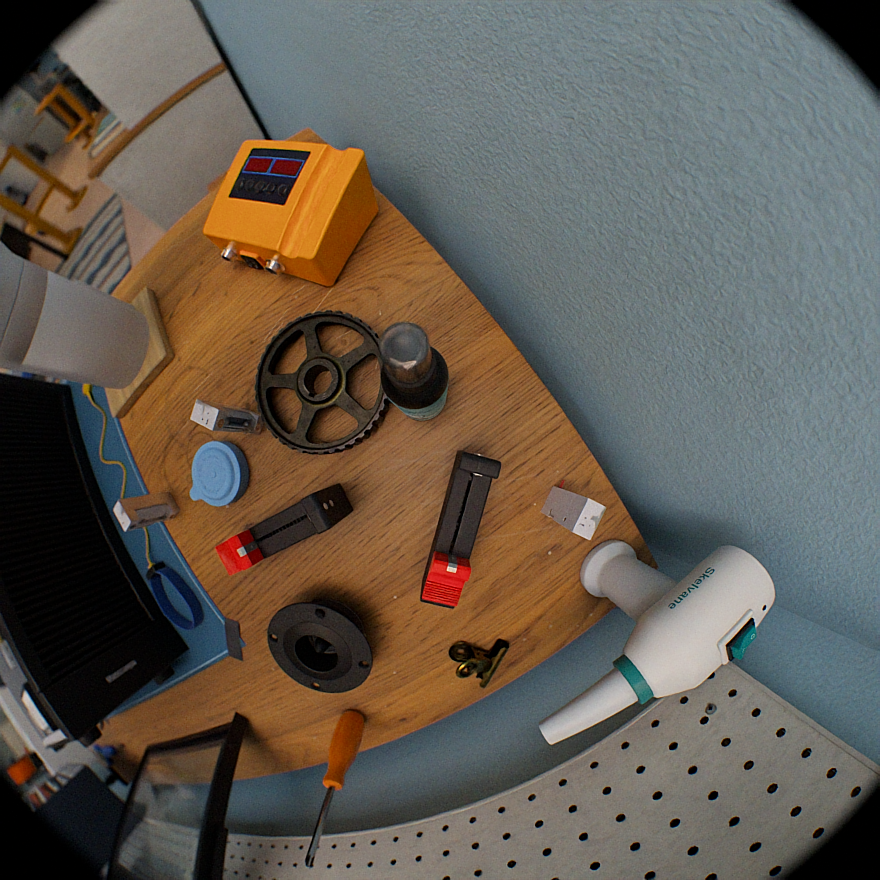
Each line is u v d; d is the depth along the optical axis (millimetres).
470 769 206
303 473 269
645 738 131
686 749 102
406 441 271
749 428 126
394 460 270
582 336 230
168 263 270
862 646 55
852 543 72
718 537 200
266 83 320
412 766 239
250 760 257
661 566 305
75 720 76
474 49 92
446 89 133
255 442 268
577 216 148
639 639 145
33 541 137
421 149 213
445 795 184
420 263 274
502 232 222
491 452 271
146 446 266
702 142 60
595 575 250
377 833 141
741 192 62
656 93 57
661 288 133
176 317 269
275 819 188
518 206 183
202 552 265
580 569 270
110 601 200
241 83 416
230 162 626
